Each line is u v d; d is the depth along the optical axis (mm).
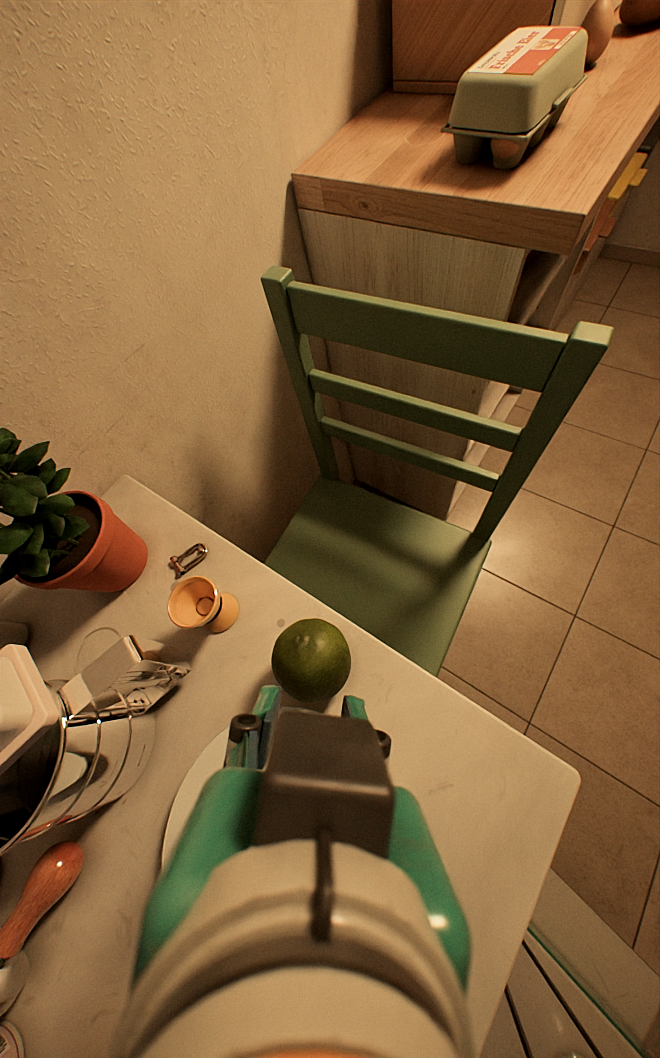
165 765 328
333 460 732
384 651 340
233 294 508
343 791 78
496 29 444
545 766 285
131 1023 62
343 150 492
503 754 293
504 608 1039
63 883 280
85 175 325
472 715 307
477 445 1181
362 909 66
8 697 237
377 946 64
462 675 984
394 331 391
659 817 805
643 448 1181
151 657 282
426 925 70
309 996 52
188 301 458
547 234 385
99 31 292
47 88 283
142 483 527
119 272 381
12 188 292
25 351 347
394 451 580
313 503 758
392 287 543
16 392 355
